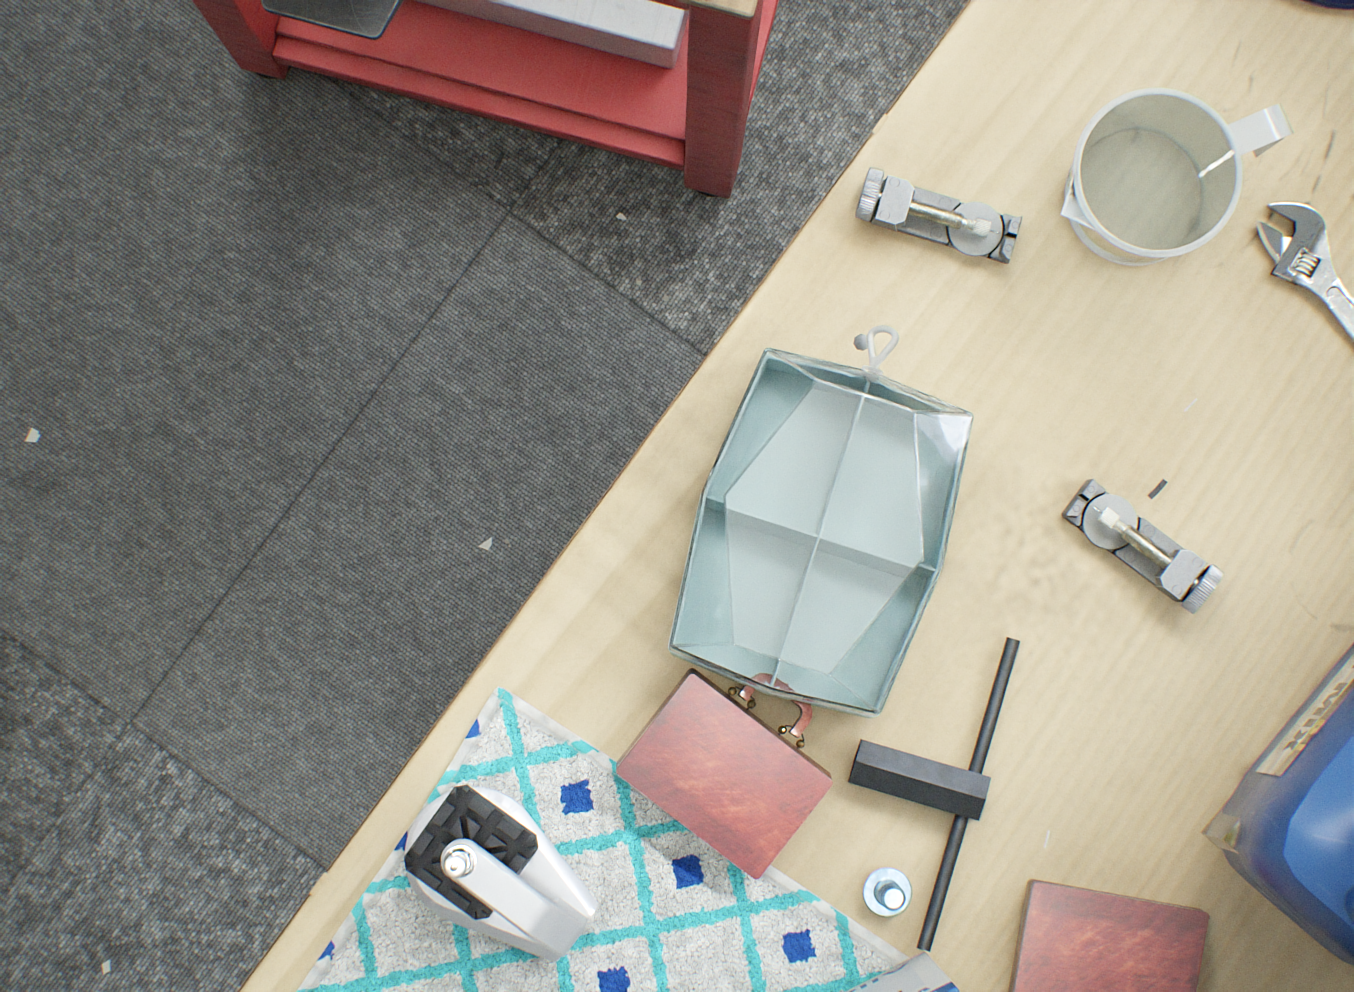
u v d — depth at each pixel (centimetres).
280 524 316.7
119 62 318.2
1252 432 227.0
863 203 224.0
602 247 317.7
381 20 198.4
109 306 317.4
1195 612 226.6
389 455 316.9
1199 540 226.7
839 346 227.2
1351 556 226.7
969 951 225.7
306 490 316.8
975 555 226.7
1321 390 227.1
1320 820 204.9
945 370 227.1
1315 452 227.0
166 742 315.9
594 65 303.3
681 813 222.1
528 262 317.6
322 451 316.9
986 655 226.4
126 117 318.0
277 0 198.4
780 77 318.3
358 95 318.2
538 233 317.7
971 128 227.7
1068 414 227.0
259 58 306.3
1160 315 227.3
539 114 304.3
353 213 317.7
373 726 316.0
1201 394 227.1
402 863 225.3
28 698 316.0
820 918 225.2
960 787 223.5
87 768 315.8
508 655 226.3
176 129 318.0
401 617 316.4
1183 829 226.0
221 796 315.7
